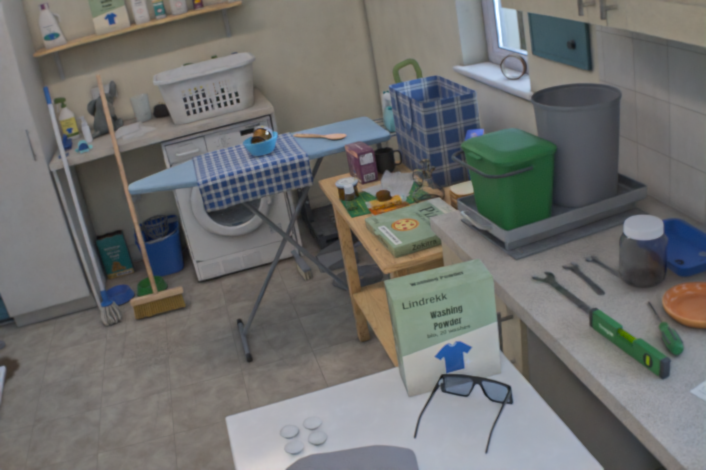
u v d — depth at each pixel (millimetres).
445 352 1370
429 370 1382
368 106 4492
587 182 1764
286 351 3228
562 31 2117
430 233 2204
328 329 3339
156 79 3722
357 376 2955
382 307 2936
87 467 2672
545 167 1695
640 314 1394
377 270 3785
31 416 3059
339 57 4330
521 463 1168
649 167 1870
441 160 2585
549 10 1585
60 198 3731
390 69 4097
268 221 3126
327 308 3521
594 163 1738
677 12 1145
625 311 1416
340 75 4374
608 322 1325
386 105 3152
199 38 4084
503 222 1750
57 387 3257
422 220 2304
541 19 2222
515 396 1336
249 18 4111
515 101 2621
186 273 4190
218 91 3696
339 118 4476
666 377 1195
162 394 3071
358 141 2890
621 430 1840
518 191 1698
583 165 1744
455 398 1369
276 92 4318
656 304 1414
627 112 1904
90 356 3480
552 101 1886
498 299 1711
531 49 2347
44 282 3802
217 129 3728
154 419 2908
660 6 1187
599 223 1789
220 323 3570
